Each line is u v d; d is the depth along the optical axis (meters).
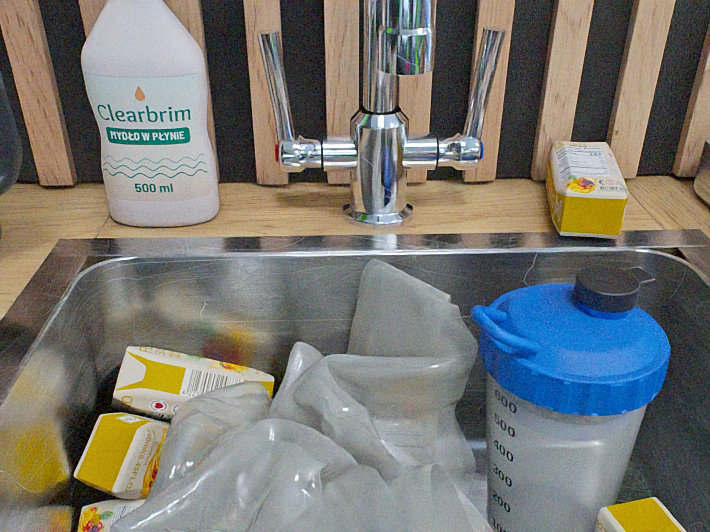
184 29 0.500
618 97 0.582
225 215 0.562
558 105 0.580
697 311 0.482
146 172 0.520
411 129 0.585
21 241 0.524
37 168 0.593
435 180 0.622
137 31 0.482
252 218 0.558
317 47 0.565
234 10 0.551
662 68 0.582
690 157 0.605
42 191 0.600
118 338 0.521
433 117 0.594
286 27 0.558
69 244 0.516
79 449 0.472
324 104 0.586
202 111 0.516
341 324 0.531
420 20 0.322
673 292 0.506
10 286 0.471
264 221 0.553
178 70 0.491
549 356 0.394
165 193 0.528
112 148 0.517
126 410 0.508
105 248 0.511
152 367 0.494
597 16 0.562
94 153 0.600
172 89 0.494
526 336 0.404
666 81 0.587
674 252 0.519
